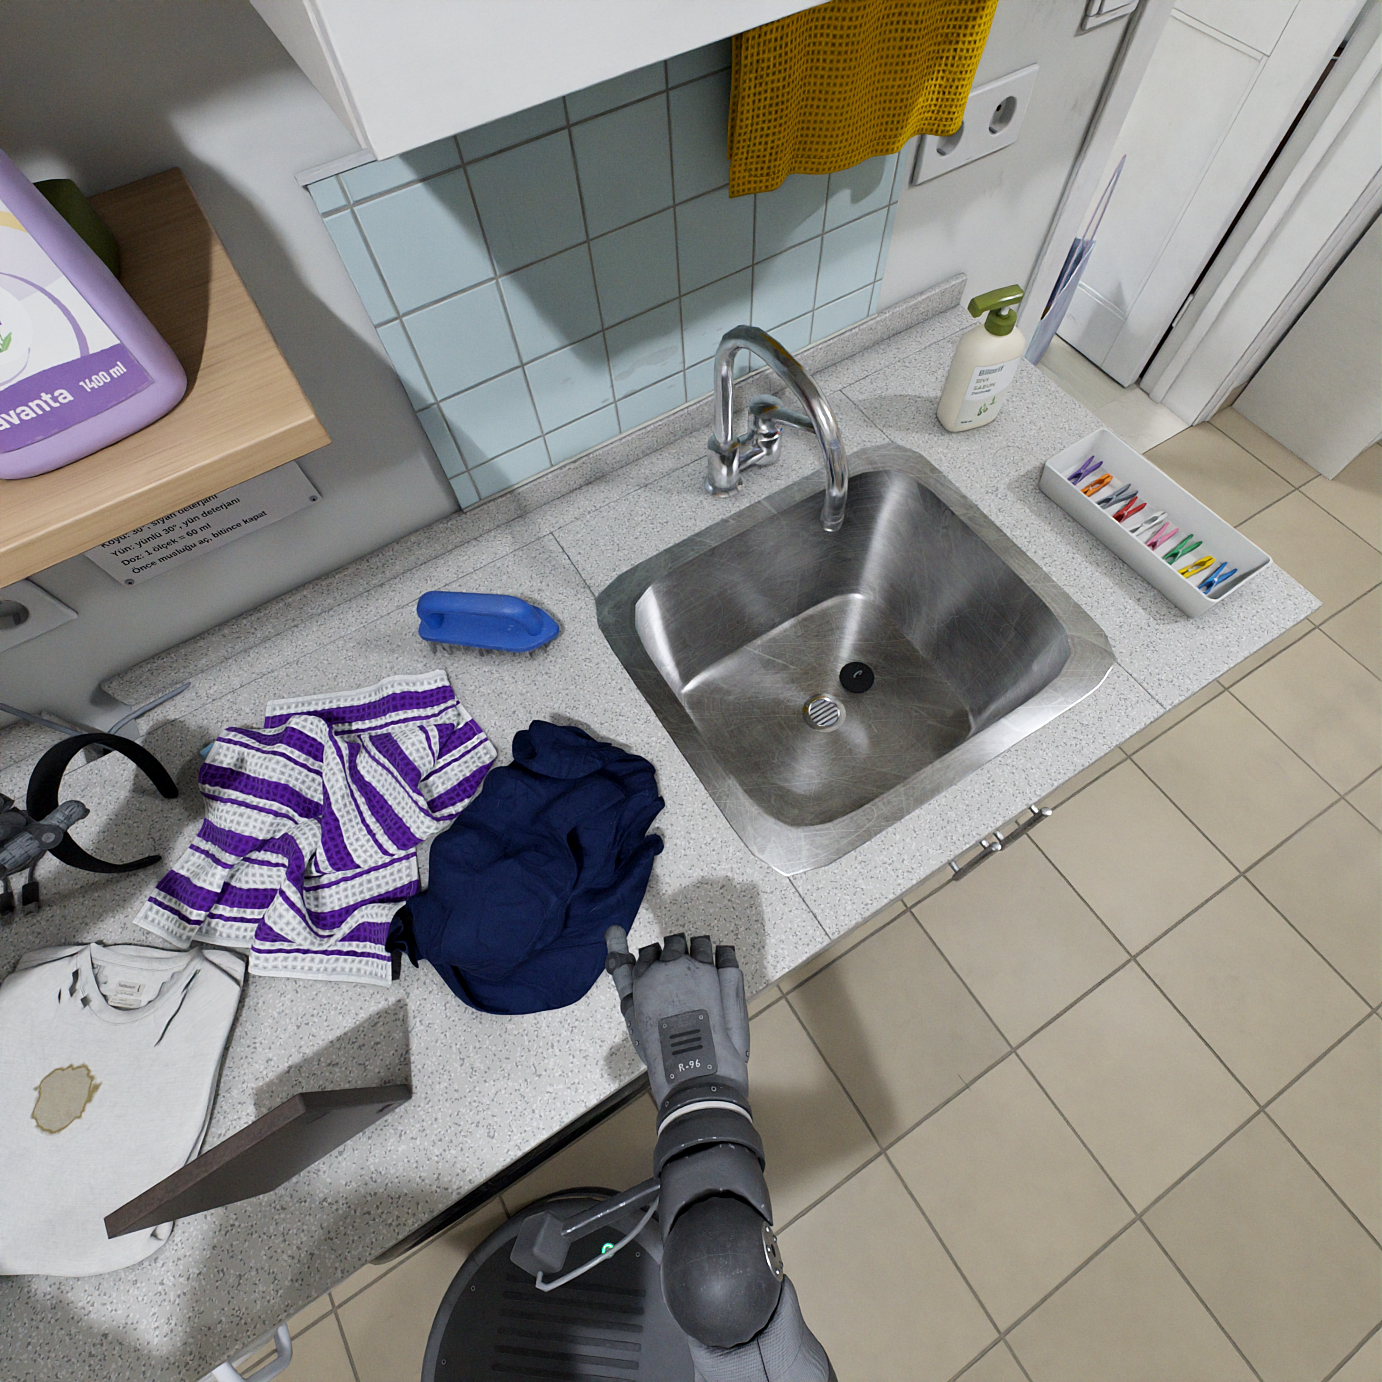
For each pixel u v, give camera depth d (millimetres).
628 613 894
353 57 291
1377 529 2020
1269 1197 1376
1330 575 1960
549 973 710
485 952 658
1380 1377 1264
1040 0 807
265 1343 1033
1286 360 2037
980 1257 1347
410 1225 634
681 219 768
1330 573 1962
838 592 1168
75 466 401
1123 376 2245
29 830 504
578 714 839
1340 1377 1265
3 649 726
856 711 1094
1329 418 2019
